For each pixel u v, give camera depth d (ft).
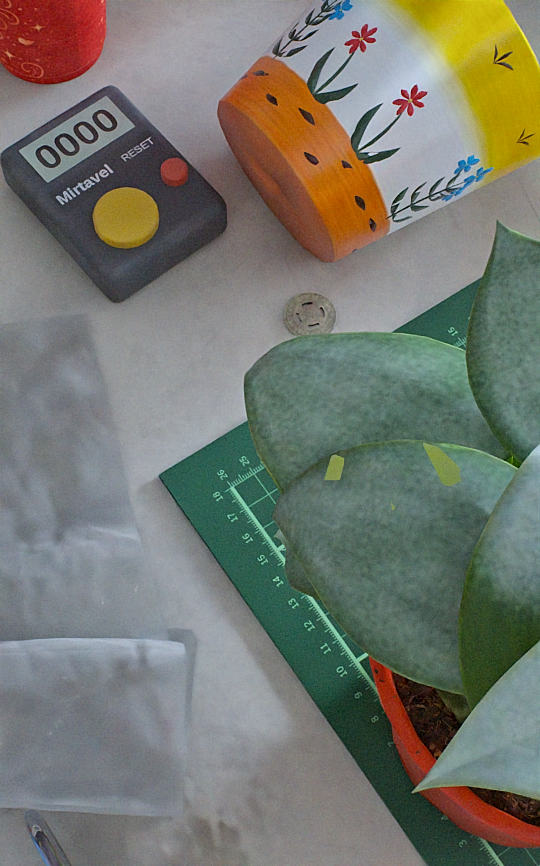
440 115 1.589
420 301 1.779
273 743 1.530
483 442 1.116
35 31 1.804
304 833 1.488
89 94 1.921
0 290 1.782
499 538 0.998
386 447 1.104
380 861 1.475
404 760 1.474
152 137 1.793
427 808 1.492
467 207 1.843
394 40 1.576
